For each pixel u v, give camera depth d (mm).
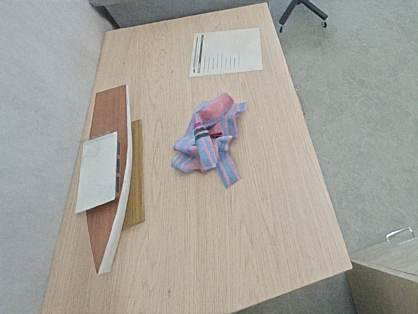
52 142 635
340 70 1634
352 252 1070
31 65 620
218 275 547
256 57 905
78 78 780
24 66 600
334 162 1290
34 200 556
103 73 865
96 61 892
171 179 663
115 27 1080
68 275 547
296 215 613
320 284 1009
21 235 513
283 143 719
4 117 528
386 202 1182
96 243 495
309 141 722
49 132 632
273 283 539
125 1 939
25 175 547
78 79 779
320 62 1673
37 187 569
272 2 2036
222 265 557
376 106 1479
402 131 1388
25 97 586
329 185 1226
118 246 578
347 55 1708
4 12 577
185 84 838
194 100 802
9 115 539
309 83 1575
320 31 1842
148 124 754
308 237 587
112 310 515
